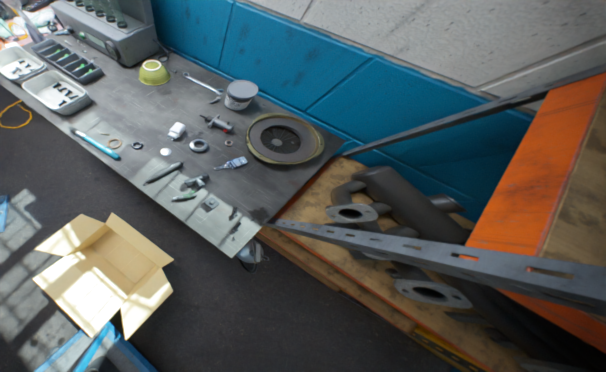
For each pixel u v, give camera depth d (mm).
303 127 512
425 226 425
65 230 923
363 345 1033
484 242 158
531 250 135
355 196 526
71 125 544
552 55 241
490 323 329
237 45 509
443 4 258
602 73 208
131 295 912
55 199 1342
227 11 448
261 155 468
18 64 636
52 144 1519
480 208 478
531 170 178
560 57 240
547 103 225
